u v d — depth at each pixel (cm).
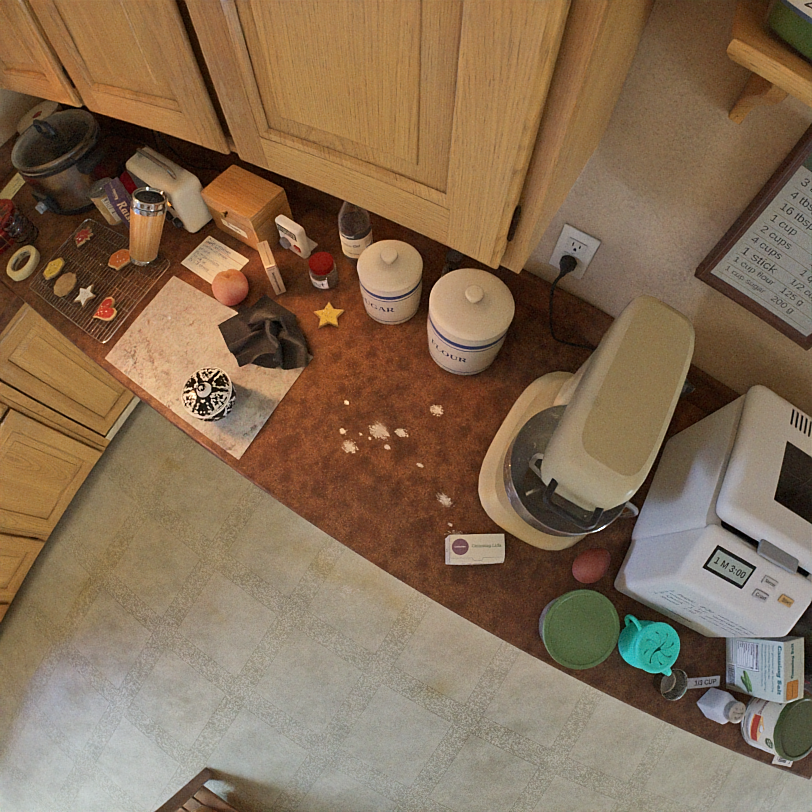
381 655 153.9
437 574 78.6
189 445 180.4
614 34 25.6
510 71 24.8
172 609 157.6
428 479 84.5
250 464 85.2
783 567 51.0
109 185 94.2
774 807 122.5
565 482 53.3
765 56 22.9
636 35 35.5
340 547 167.4
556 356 93.2
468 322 77.1
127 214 97.1
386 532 81.2
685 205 56.5
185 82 40.8
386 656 153.8
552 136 29.7
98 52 41.8
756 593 53.4
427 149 35.4
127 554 164.3
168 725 141.6
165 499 172.5
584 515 74.0
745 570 53.9
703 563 55.5
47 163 90.0
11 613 152.4
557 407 69.5
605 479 49.9
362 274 84.1
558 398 84.4
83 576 160.3
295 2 26.9
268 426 87.9
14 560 138.6
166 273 100.9
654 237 64.6
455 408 89.3
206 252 102.7
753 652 64.0
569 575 78.3
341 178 43.8
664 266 68.1
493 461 82.2
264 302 97.1
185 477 175.8
